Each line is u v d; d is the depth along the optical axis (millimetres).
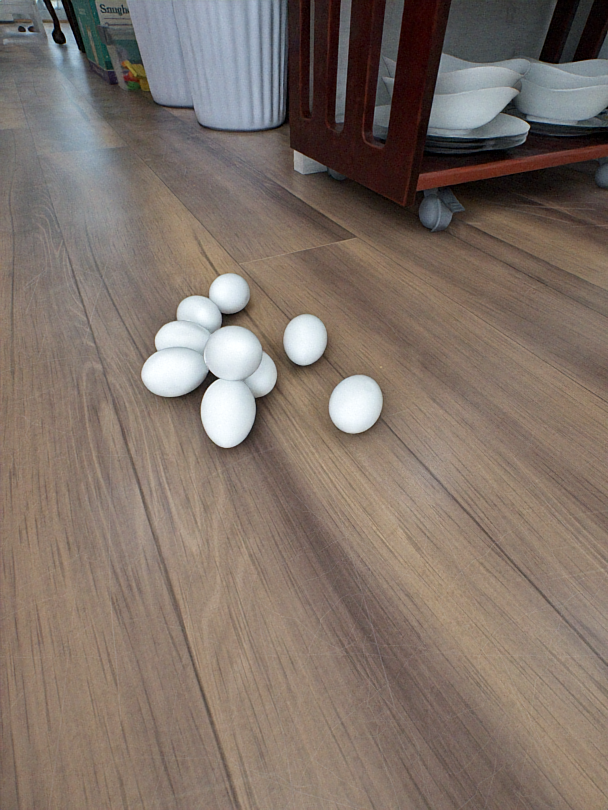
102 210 654
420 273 529
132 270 514
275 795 178
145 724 194
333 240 595
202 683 206
